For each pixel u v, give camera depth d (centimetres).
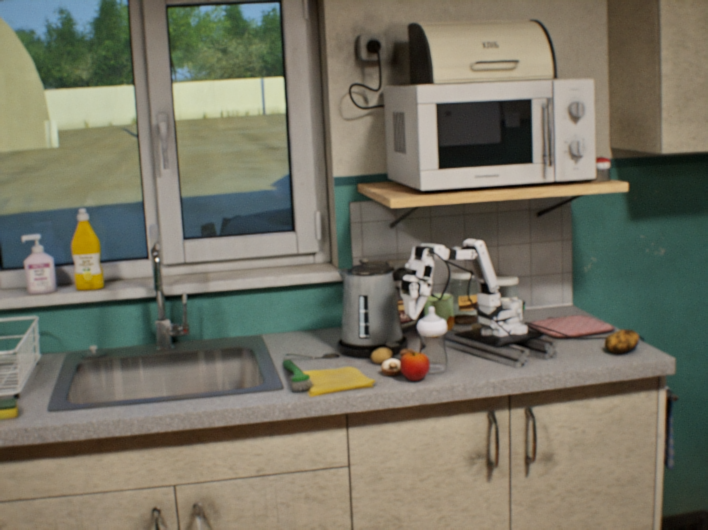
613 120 276.6
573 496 232.4
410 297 222.3
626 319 291.4
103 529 212.4
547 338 250.9
